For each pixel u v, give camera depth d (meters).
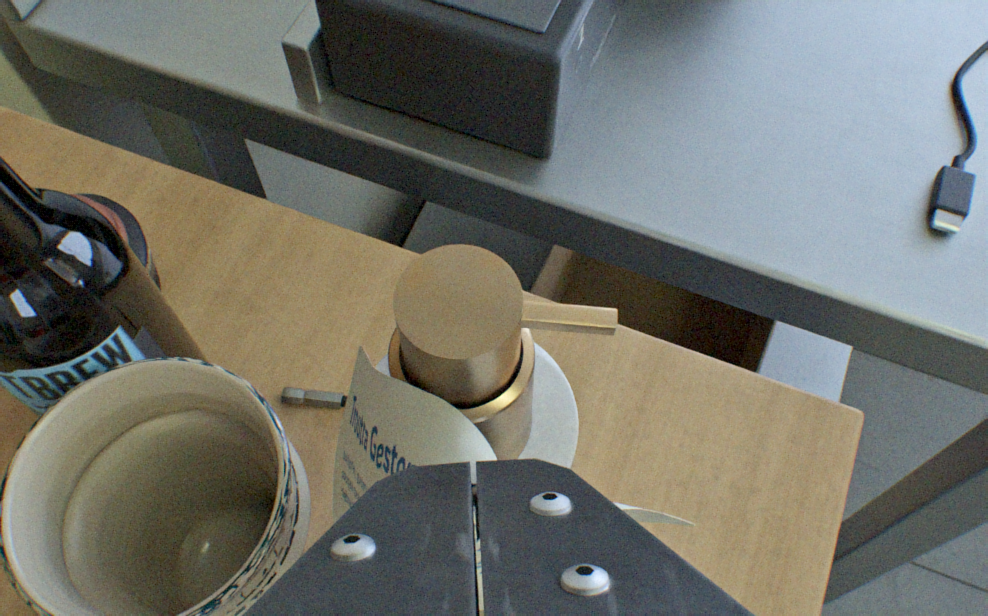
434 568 0.113
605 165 0.432
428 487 0.136
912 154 0.436
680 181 0.428
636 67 0.462
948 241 0.413
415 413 0.168
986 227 0.417
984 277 0.404
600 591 0.105
